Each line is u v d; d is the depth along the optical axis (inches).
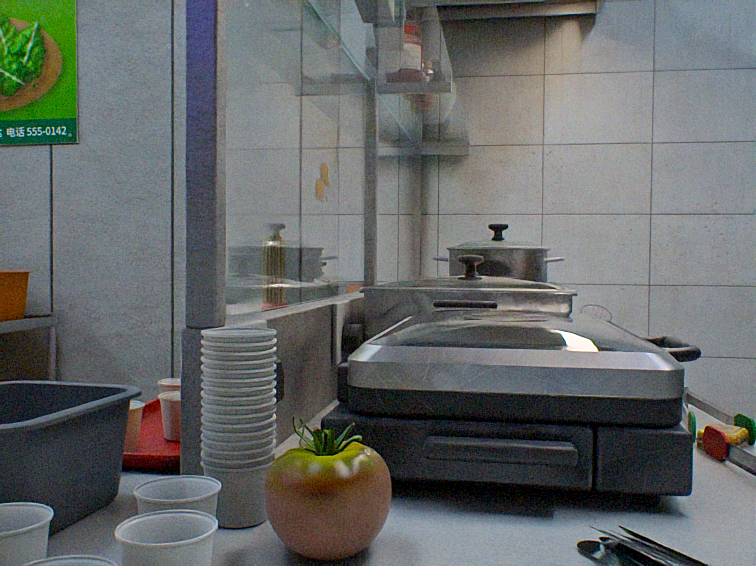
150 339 93.28
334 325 40.67
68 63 93.68
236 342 21.29
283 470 19.08
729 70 81.75
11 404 25.38
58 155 94.52
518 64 85.27
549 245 85.30
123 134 93.07
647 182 83.43
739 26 81.46
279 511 18.79
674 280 83.27
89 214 94.09
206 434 21.77
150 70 92.27
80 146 94.02
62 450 20.83
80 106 93.86
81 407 21.25
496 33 85.56
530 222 85.56
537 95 85.04
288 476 18.82
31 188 95.24
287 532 18.73
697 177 82.58
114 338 94.03
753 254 81.90
